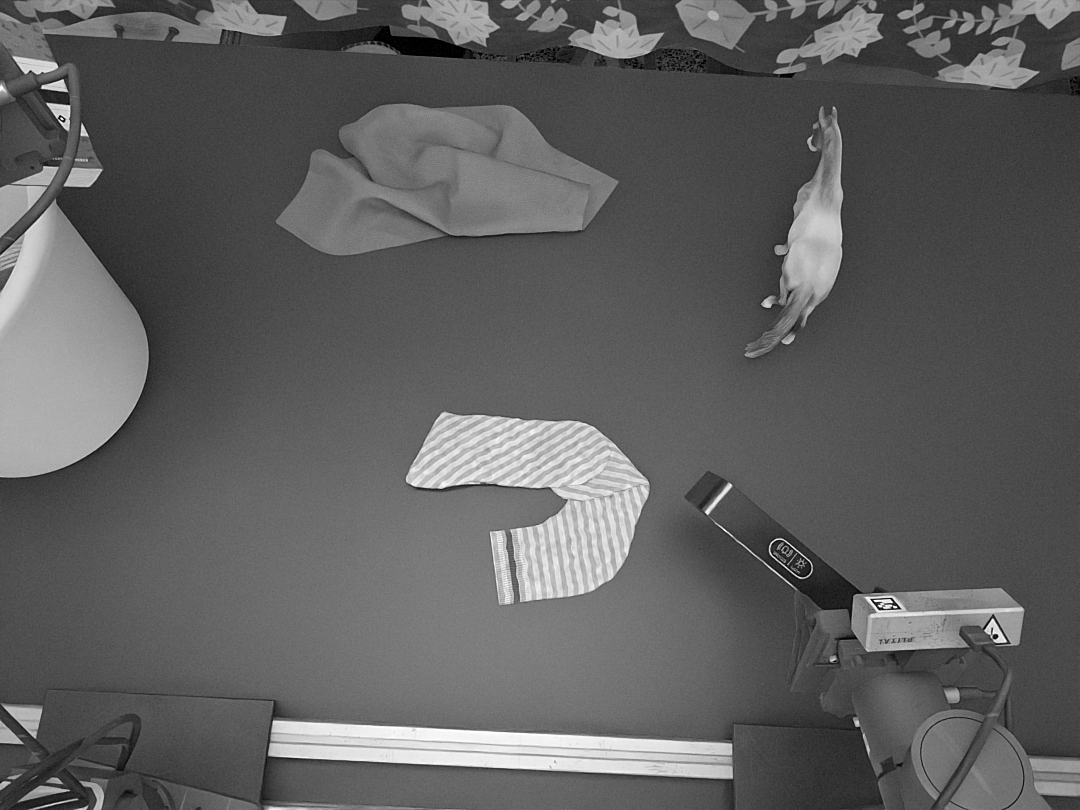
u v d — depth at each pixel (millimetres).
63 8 956
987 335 879
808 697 752
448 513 798
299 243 891
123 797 568
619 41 961
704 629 770
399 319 864
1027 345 876
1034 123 972
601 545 786
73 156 405
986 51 942
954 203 932
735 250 904
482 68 974
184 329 854
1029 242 918
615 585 780
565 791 721
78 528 783
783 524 805
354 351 851
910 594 486
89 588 765
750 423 838
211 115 941
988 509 816
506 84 968
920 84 1364
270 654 751
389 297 872
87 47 967
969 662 767
